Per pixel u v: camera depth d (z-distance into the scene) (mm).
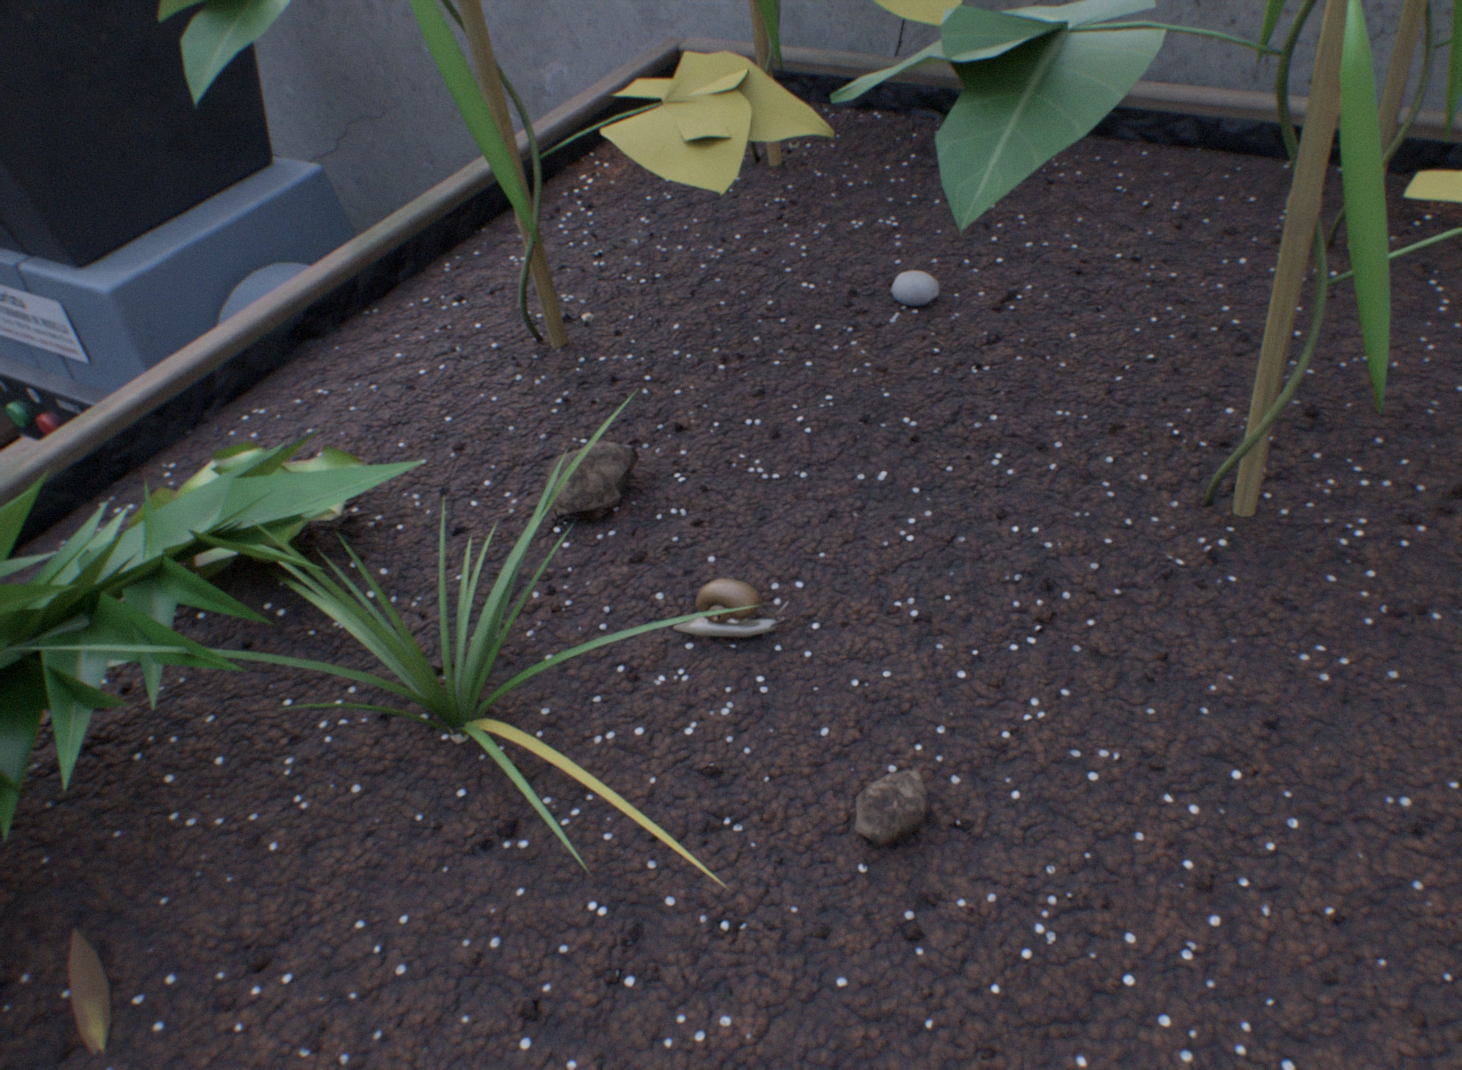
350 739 499
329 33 1277
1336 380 618
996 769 460
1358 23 364
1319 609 501
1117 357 654
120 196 1026
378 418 681
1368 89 374
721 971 408
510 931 424
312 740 502
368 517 614
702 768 469
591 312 747
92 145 989
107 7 960
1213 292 690
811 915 420
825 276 748
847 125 917
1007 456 597
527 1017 398
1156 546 539
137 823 480
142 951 437
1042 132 401
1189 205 769
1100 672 488
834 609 530
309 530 612
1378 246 402
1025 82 413
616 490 587
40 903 453
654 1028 397
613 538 579
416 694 482
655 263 785
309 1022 407
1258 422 511
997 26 424
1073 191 801
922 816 434
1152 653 493
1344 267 694
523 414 668
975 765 459
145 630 445
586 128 920
